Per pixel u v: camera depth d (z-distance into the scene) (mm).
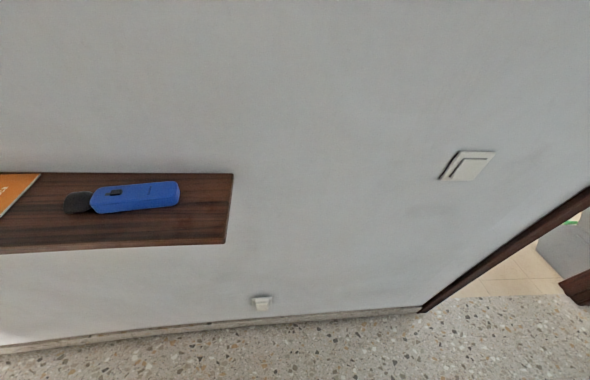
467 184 568
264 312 1071
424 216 647
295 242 675
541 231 741
